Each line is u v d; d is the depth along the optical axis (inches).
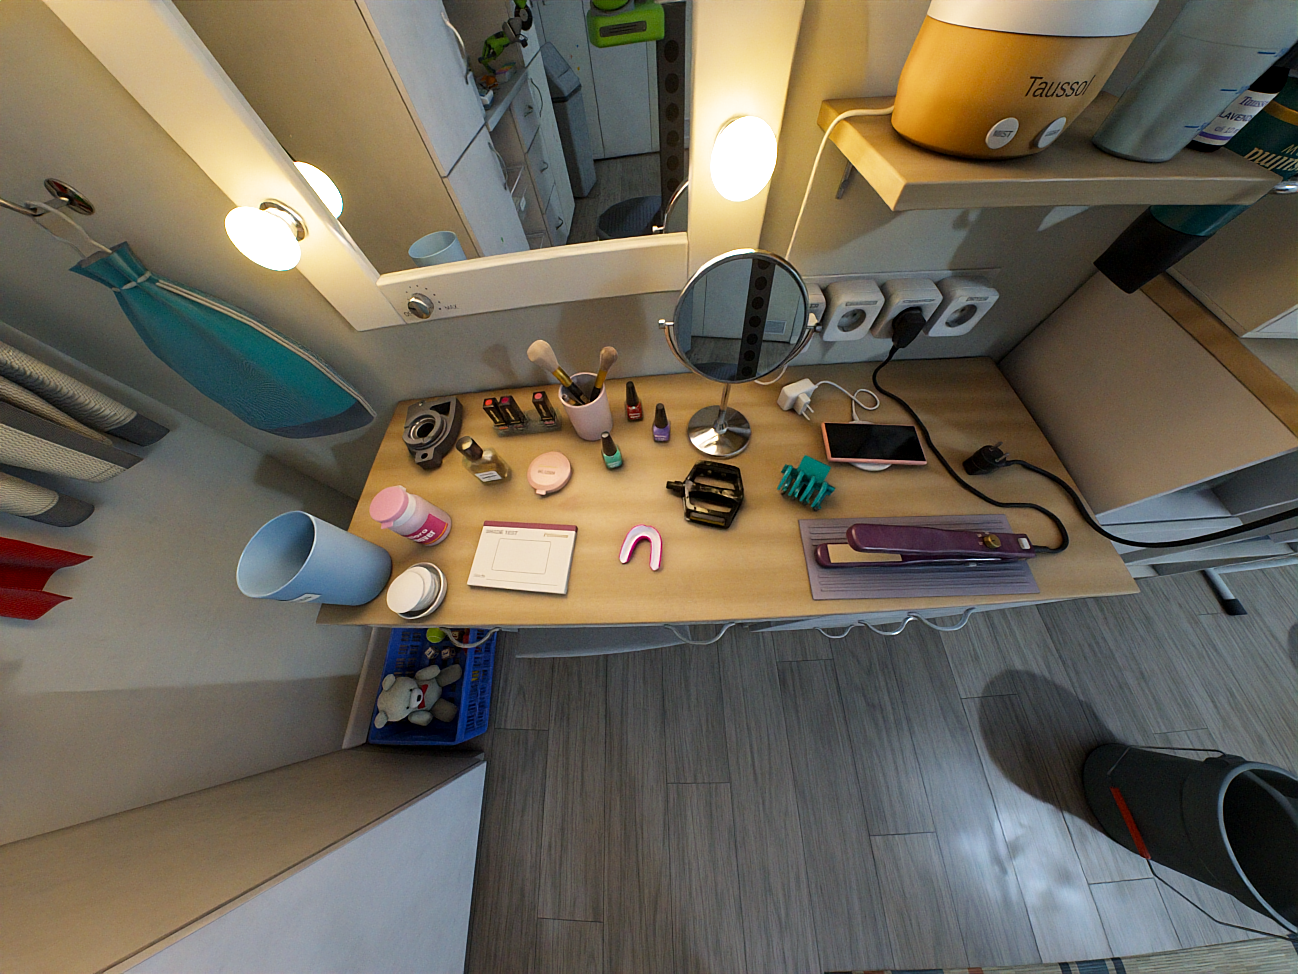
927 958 28.17
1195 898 27.34
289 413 20.98
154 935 11.67
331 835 20.14
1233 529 11.35
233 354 17.05
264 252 12.03
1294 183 8.63
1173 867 25.73
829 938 29.62
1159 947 26.27
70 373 19.87
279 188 12.10
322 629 37.40
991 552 14.77
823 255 16.78
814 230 15.67
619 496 20.27
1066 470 18.38
